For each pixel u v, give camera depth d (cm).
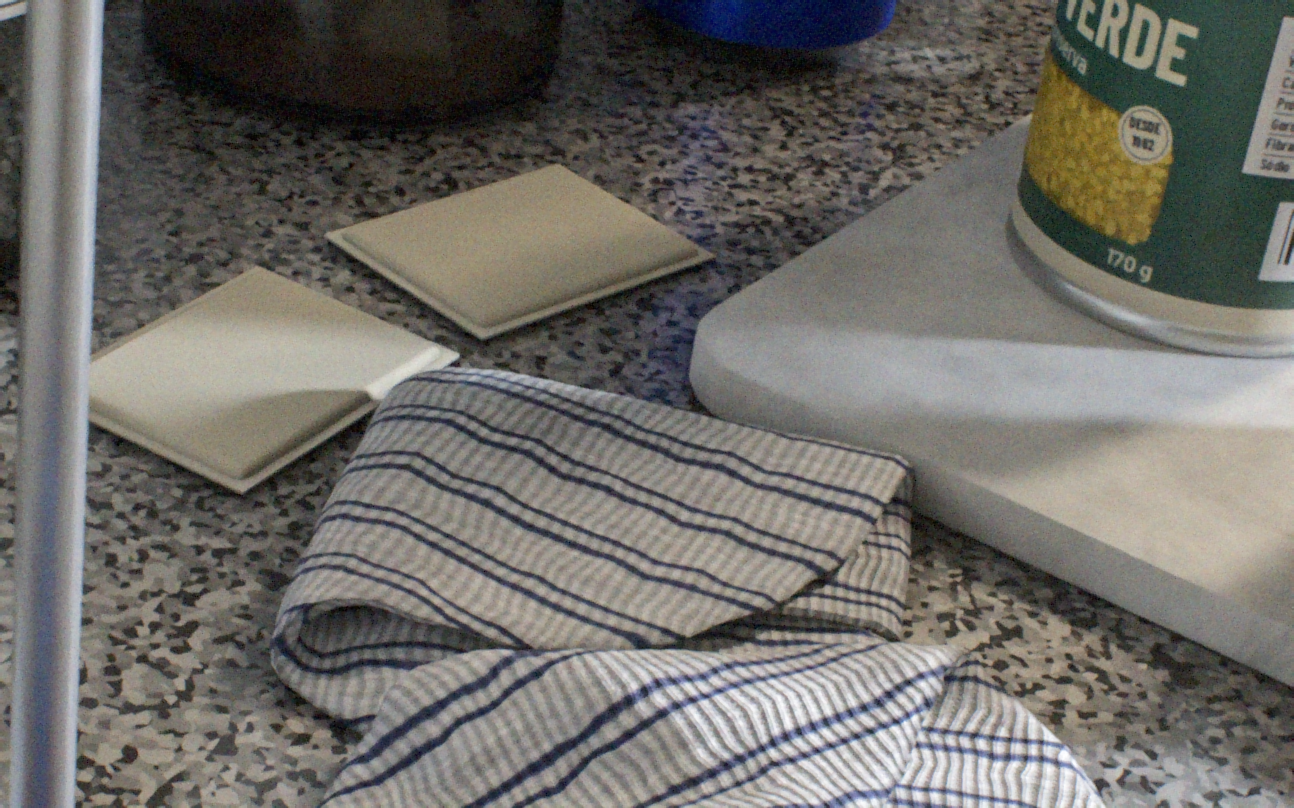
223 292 49.6
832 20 61.7
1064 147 51.3
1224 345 51.0
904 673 39.7
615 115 59.4
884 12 62.9
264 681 40.6
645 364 50.2
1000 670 43.4
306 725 39.8
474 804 37.8
